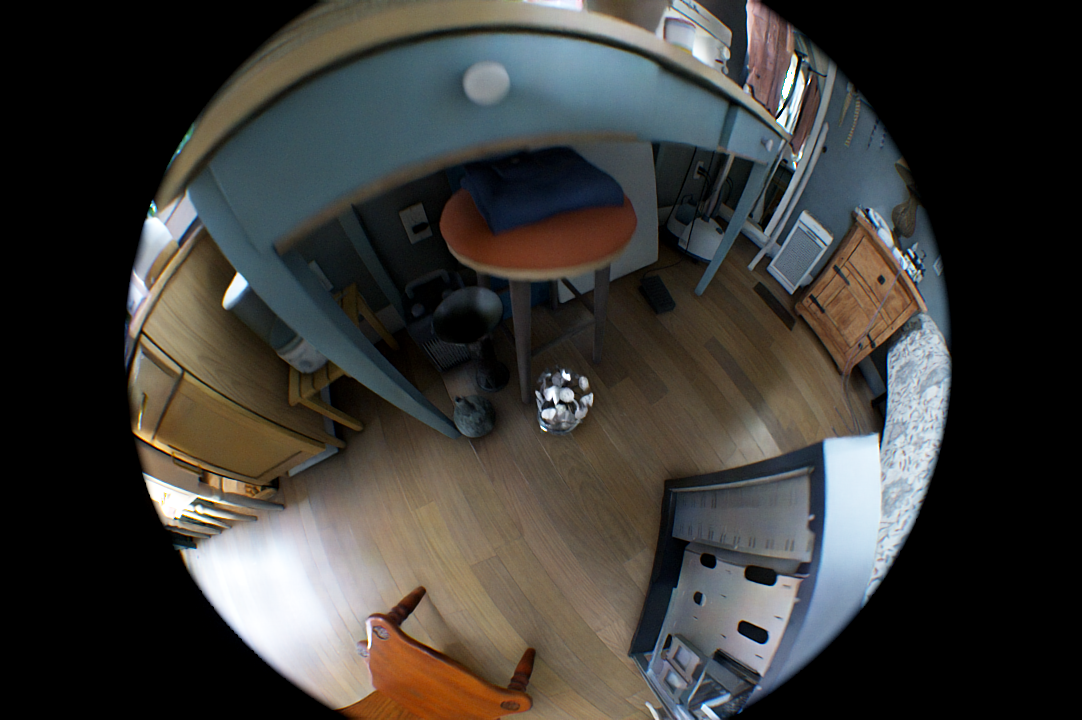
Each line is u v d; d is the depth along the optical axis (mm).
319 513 476
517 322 432
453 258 764
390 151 115
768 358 732
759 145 268
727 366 724
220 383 191
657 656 207
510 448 624
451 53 73
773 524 190
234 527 309
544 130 157
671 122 203
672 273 964
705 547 315
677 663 147
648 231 871
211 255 177
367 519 496
